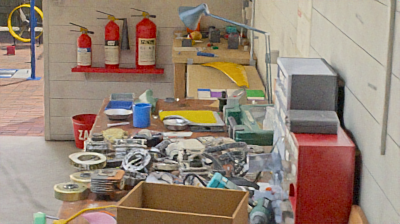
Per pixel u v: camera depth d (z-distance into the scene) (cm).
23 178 622.6
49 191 596.4
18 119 787.4
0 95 881.0
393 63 209.6
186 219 224.1
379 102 223.7
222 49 618.6
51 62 708.3
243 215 236.3
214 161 323.1
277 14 467.4
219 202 244.3
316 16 331.5
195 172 319.5
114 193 302.8
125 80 712.7
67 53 706.9
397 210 203.1
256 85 520.0
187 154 330.9
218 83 523.1
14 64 1045.6
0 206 565.2
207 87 511.1
